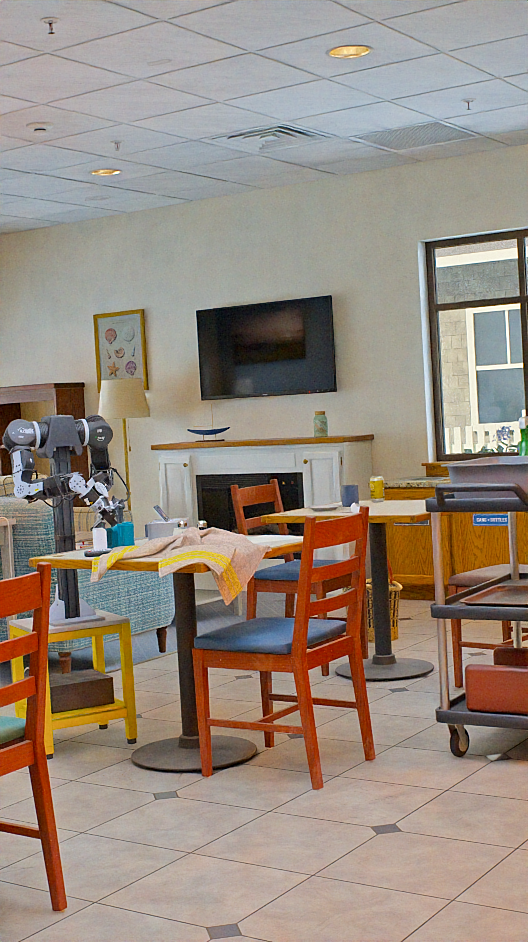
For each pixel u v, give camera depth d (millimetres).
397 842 3515
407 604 7695
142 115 6436
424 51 5538
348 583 5939
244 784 4154
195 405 9260
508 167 7801
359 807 3845
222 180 8387
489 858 3346
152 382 9467
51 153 7215
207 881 3300
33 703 3125
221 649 4179
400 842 3513
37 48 5184
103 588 6107
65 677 4812
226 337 8961
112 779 4295
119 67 5524
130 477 9648
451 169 8013
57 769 4456
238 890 3225
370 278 8390
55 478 4500
